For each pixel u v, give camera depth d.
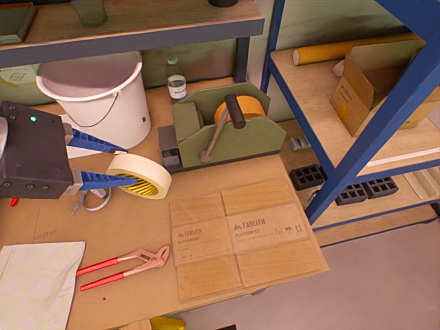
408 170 0.724
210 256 0.645
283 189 0.754
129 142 0.823
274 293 1.400
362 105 0.683
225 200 0.734
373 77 0.779
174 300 0.597
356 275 1.453
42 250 0.656
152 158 0.826
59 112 0.943
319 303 1.374
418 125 0.778
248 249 0.656
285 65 0.946
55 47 0.556
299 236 0.675
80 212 0.720
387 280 1.439
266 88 1.162
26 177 0.272
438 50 0.363
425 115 0.725
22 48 0.542
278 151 0.816
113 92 0.626
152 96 0.993
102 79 0.854
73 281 0.609
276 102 1.283
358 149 0.572
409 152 0.720
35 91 0.930
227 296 0.602
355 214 1.086
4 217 0.711
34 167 0.286
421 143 0.739
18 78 0.874
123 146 0.825
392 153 0.718
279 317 1.337
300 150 1.277
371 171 0.684
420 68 0.394
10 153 0.276
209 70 1.031
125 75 0.848
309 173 1.143
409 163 0.699
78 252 0.653
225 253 0.650
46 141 0.319
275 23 0.871
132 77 0.654
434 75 0.386
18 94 0.924
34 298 0.595
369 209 1.099
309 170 1.152
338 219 1.073
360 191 1.112
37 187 0.289
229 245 0.661
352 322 1.325
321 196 0.781
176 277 0.625
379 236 1.580
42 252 0.654
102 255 0.654
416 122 0.747
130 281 0.620
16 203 0.735
